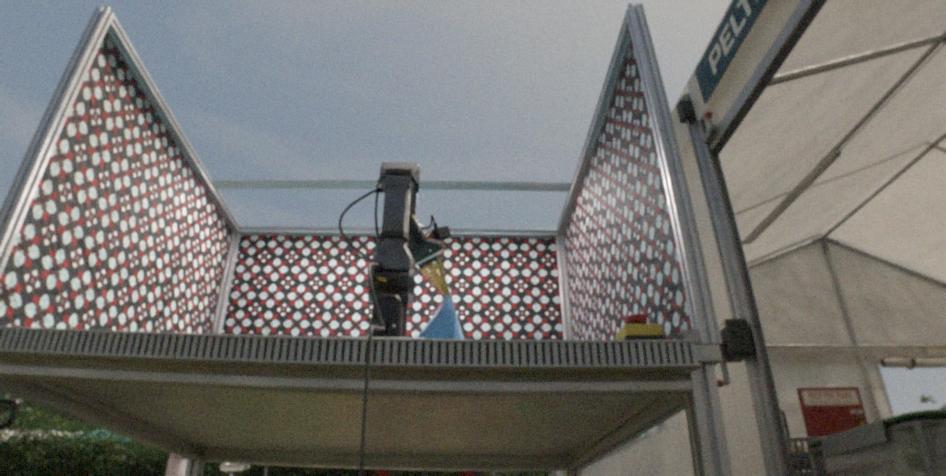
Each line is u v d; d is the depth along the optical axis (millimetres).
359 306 2152
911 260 5339
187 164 1853
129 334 895
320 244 2275
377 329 901
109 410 1318
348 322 2121
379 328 908
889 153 4006
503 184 2013
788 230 4867
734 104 1864
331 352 879
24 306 1100
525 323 2123
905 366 4816
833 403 4515
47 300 1172
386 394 921
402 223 1093
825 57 2405
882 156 3999
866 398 4740
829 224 5408
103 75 1357
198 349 882
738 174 3189
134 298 1534
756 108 2580
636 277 1358
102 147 1368
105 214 1390
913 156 4393
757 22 1664
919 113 3492
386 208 1107
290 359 873
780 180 3590
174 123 1702
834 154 3336
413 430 1448
